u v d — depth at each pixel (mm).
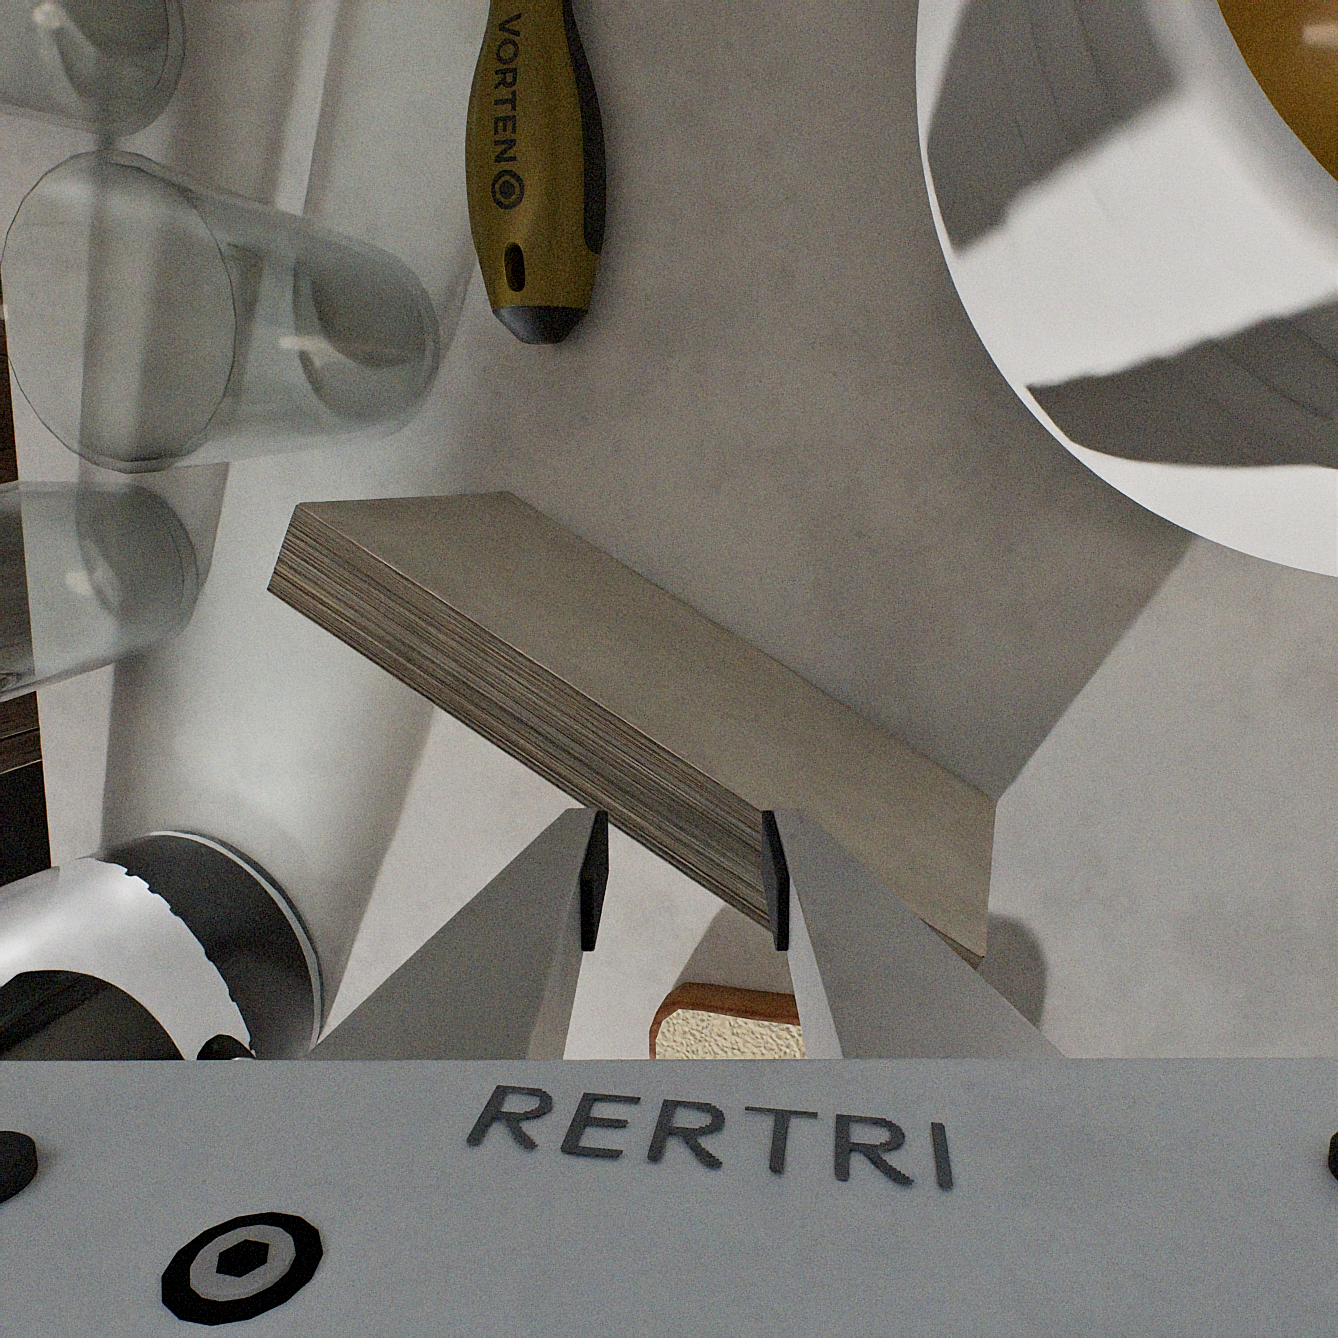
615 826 233
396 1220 64
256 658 383
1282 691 285
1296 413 120
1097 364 147
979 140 144
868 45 283
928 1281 59
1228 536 173
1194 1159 69
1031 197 136
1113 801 304
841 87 287
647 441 323
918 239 289
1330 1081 78
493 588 256
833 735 290
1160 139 101
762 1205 65
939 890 232
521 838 365
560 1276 59
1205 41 93
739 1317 56
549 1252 61
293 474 363
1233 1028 306
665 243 310
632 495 328
